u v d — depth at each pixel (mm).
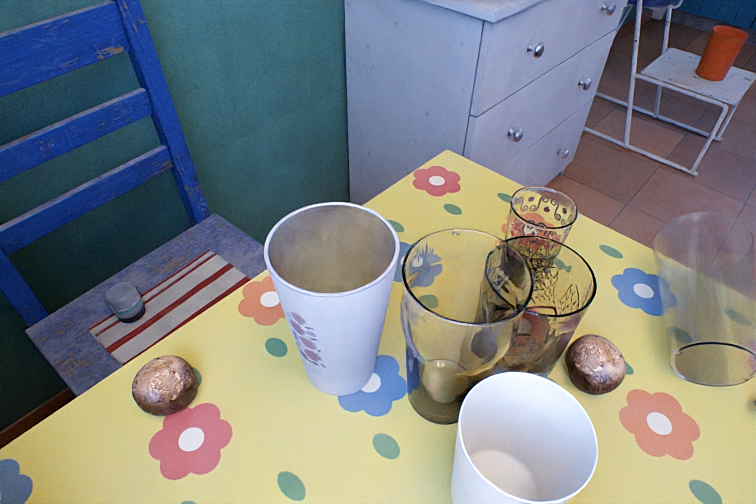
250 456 373
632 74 1871
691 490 357
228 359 434
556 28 1179
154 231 1115
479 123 1120
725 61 1752
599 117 2227
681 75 1839
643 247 542
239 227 1314
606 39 1481
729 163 1984
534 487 356
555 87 1359
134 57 789
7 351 983
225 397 408
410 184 617
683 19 3081
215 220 1008
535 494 352
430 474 365
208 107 1062
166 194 1091
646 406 405
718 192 1843
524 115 1292
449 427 392
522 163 1457
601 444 382
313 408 402
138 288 876
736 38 1767
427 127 1210
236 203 1263
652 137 2114
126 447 376
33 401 1088
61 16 685
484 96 1074
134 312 803
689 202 1797
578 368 405
